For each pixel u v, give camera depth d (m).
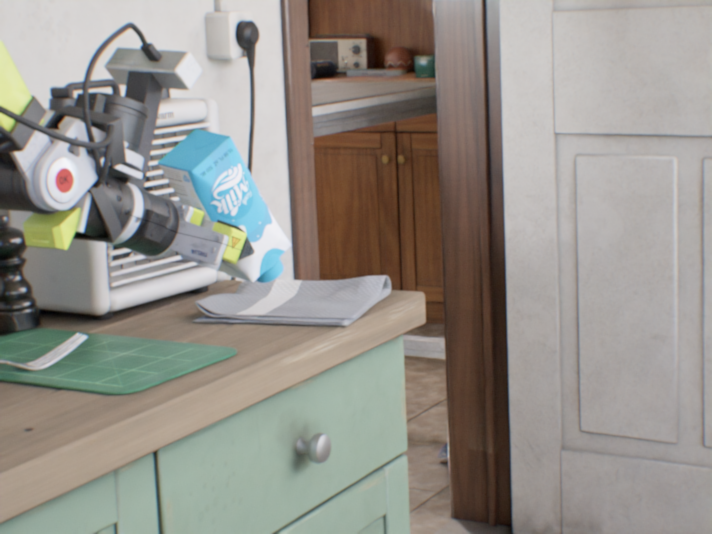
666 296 2.986
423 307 1.728
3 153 1.212
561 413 3.160
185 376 1.389
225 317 1.620
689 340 2.983
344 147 5.332
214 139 1.416
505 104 3.093
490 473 3.301
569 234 3.079
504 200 3.133
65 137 1.143
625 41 2.935
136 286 1.670
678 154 2.929
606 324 3.064
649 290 3.003
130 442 1.257
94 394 1.339
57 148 1.228
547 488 3.197
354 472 1.658
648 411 3.049
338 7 5.699
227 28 2.160
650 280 2.998
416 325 1.714
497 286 3.228
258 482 1.485
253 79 2.191
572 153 3.045
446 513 3.429
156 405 1.294
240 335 1.547
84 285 1.623
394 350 1.727
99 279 1.617
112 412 1.278
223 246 1.338
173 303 1.724
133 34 2.032
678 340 2.995
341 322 1.568
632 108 2.951
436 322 5.358
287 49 2.356
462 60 3.173
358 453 1.664
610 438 3.111
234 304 1.665
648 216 2.977
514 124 3.090
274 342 1.510
